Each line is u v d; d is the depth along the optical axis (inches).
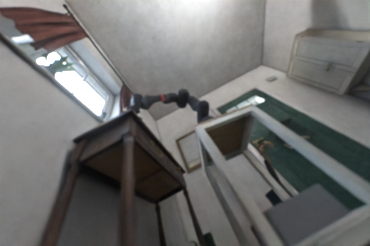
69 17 48.68
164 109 112.79
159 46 83.27
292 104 78.25
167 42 83.41
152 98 44.34
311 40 67.57
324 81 71.53
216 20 85.12
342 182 17.26
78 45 55.37
